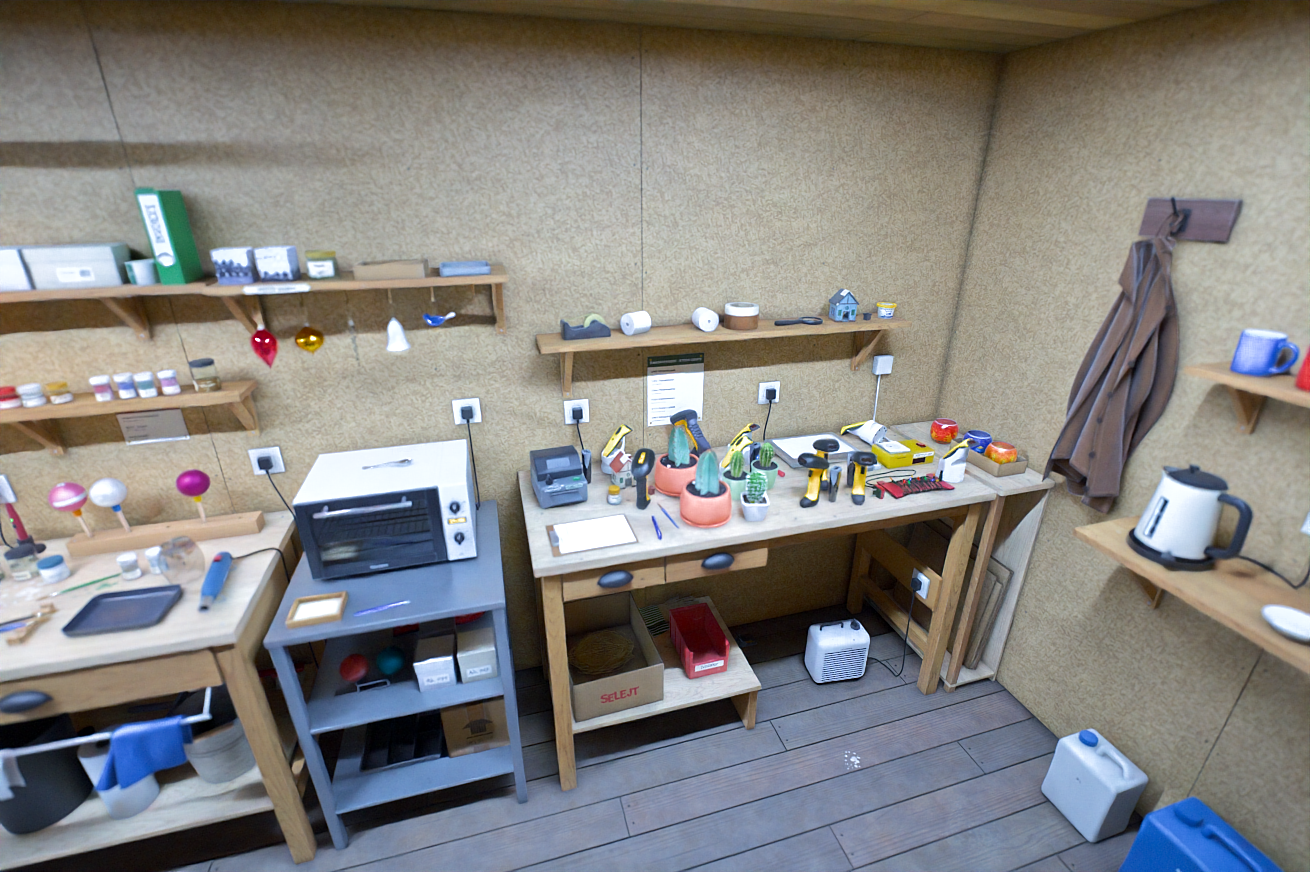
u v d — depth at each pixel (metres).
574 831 1.794
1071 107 1.796
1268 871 1.408
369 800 1.716
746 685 2.032
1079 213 1.811
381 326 1.771
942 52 1.940
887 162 2.029
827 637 2.259
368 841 1.762
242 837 1.768
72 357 1.579
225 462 1.788
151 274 1.451
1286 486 1.391
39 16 1.320
